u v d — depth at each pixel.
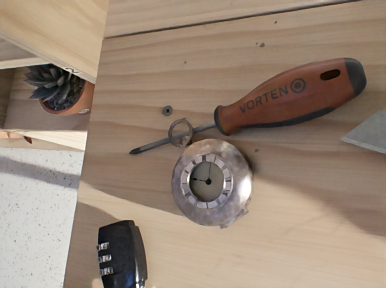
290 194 0.183
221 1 0.225
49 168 1.339
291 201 0.182
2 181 1.456
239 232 0.192
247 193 0.182
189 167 0.196
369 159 0.169
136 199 0.228
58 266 1.227
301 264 0.174
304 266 0.173
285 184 0.185
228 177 0.184
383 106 0.170
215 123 0.193
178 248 0.207
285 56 0.198
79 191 0.252
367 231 0.163
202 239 0.201
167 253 0.210
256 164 0.194
